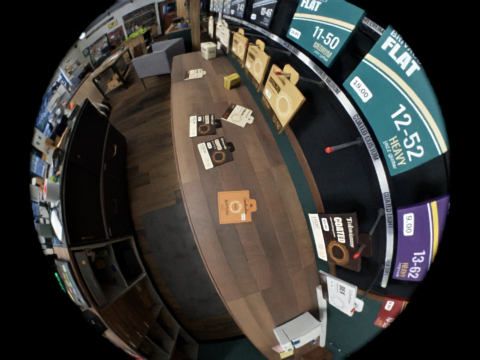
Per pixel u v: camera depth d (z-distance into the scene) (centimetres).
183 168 41.3
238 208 39.7
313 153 29.3
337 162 22.4
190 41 139.8
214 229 37.5
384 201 11.8
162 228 109.3
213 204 39.6
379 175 12.6
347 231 12.4
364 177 16.3
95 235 44.8
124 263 74.6
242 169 44.2
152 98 152.2
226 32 26.0
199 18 94.6
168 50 101.0
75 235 24.1
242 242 37.5
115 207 80.6
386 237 10.4
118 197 89.4
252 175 44.1
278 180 44.9
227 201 39.8
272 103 23.1
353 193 19.5
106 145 79.9
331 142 22.6
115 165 93.8
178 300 85.7
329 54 7.7
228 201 39.9
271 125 48.8
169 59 114.2
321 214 17.8
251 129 49.3
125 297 36.6
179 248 106.7
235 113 49.8
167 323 59.1
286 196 43.7
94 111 55.5
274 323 27.4
